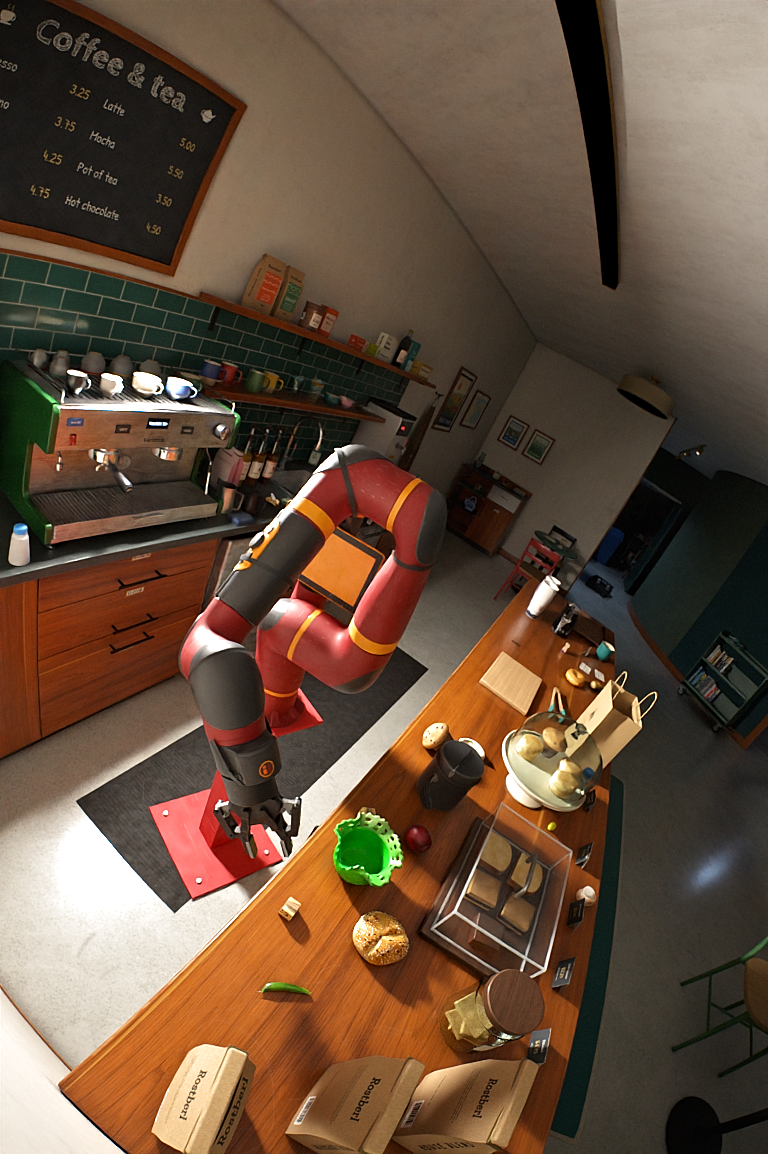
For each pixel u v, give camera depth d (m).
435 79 1.176
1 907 0.976
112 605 1.458
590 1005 1.506
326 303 2.260
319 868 0.787
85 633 1.406
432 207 2.370
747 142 0.758
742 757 4.534
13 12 0.395
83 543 1.263
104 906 1.172
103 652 1.535
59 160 0.842
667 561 6.926
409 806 1.012
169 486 1.615
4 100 0.586
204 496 1.677
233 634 0.700
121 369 1.368
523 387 5.876
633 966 1.750
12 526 1.151
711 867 2.627
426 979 0.671
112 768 1.604
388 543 3.559
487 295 3.706
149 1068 0.388
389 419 3.159
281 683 1.143
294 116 1.327
